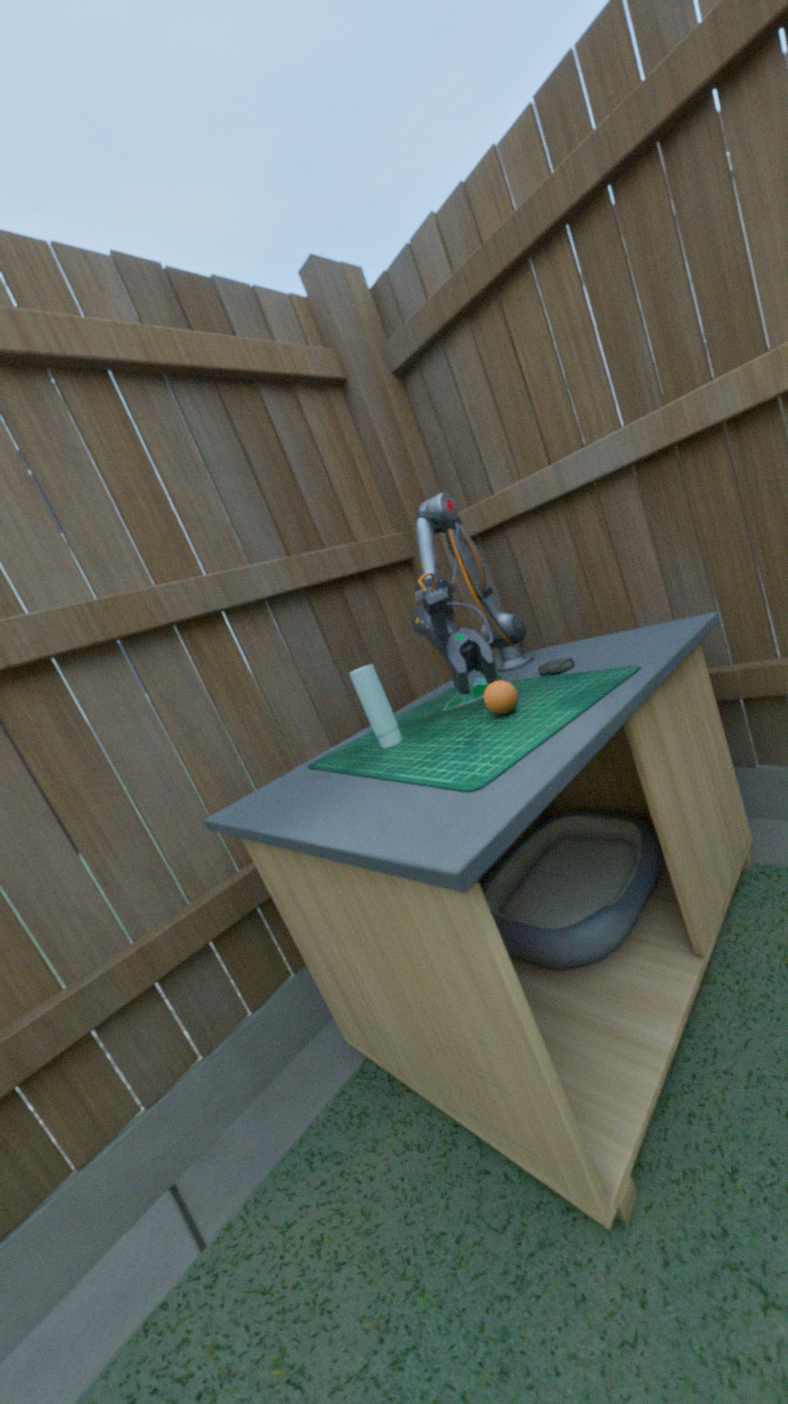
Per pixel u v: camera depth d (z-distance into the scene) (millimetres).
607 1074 825
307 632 1338
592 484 1340
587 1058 862
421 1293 693
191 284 1222
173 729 1078
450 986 666
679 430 1130
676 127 973
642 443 1187
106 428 1056
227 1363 689
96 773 977
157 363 1107
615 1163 705
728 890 1103
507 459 1467
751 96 896
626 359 1179
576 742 677
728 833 1145
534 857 1419
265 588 1223
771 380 997
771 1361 538
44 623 913
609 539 1370
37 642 902
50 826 920
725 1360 550
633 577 1374
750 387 1022
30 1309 822
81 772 960
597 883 1226
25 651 889
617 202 1077
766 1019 879
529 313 1273
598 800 1515
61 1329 805
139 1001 983
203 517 1178
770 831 1336
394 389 1555
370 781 832
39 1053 842
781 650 1218
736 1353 552
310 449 1413
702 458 1161
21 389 962
